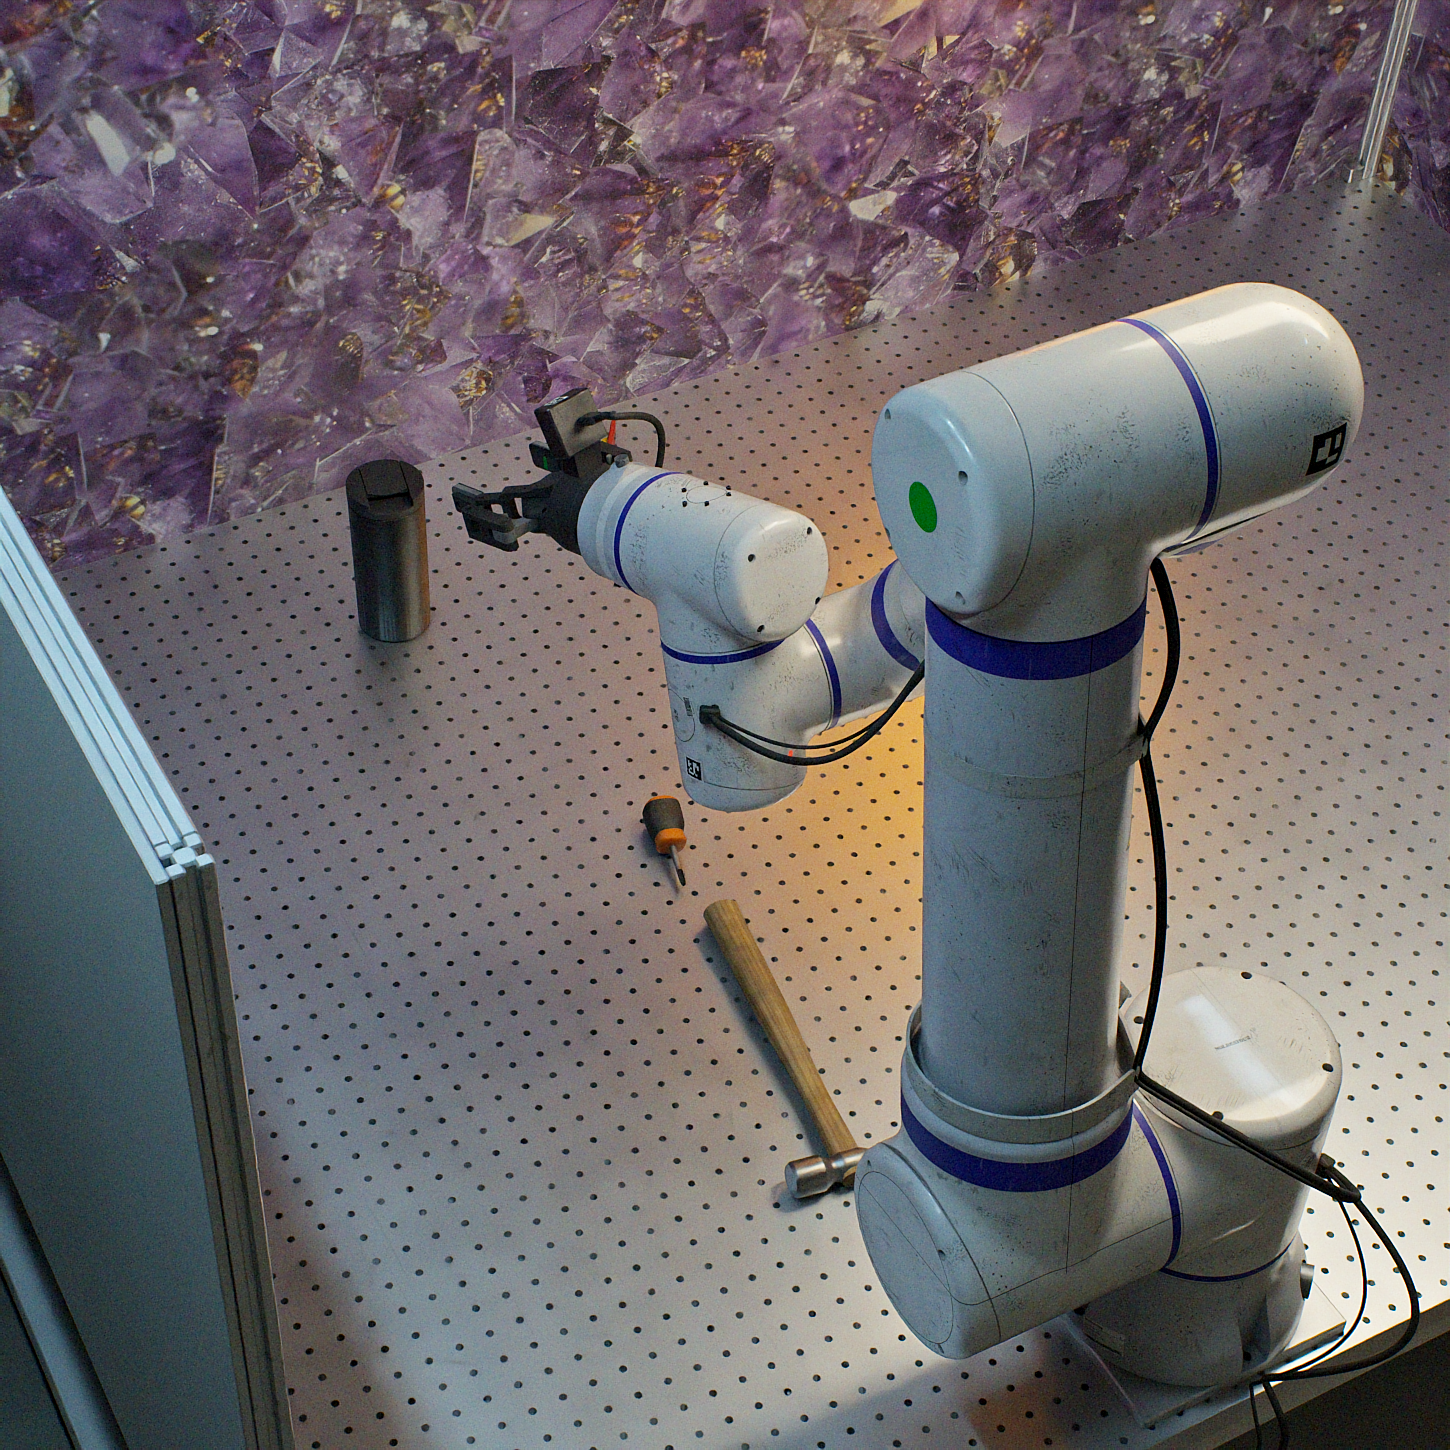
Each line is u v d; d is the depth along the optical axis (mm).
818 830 2444
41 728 1235
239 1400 1369
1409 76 3137
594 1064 2243
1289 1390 2072
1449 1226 2157
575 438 2065
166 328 2538
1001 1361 2053
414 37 2469
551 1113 2205
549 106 2592
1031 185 2988
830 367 2944
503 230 2660
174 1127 1268
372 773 2477
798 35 2689
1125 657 1560
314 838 2417
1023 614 1517
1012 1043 1716
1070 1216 1799
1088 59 2909
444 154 2567
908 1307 1892
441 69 2505
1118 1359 2029
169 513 2681
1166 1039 1900
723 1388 2028
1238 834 2457
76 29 2302
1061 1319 2079
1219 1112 1857
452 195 2602
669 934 2348
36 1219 2068
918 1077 1780
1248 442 1509
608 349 2830
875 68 2766
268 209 2509
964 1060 1743
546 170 2639
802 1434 2003
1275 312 1532
